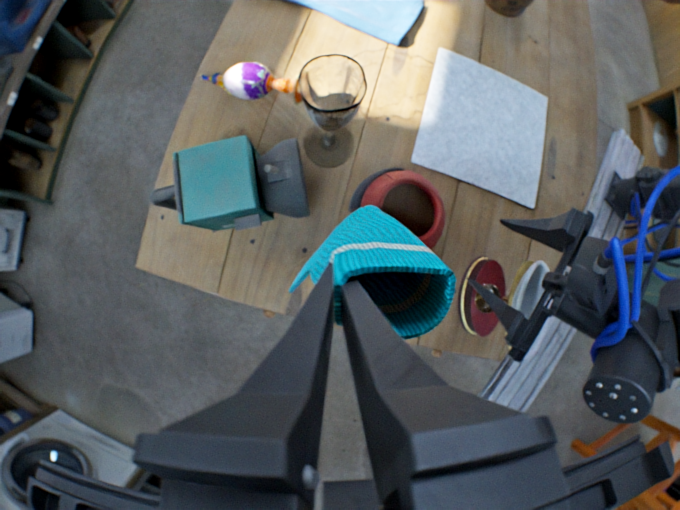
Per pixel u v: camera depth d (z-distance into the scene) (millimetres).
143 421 1180
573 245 261
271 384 66
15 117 959
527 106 468
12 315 918
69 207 1142
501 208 467
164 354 1191
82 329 1153
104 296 1165
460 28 462
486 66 462
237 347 1218
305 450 62
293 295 443
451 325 462
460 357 1294
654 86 1419
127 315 1176
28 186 1043
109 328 1167
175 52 1177
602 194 454
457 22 461
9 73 656
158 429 1187
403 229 161
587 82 486
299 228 443
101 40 1063
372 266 106
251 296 439
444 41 459
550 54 478
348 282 102
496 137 463
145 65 1165
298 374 69
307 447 65
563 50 481
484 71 461
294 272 443
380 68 451
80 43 931
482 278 424
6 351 867
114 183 1165
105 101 1150
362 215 242
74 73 1054
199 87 428
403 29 440
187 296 1200
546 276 269
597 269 170
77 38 956
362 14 437
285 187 344
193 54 1186
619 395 168
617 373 167
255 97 405
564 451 1362
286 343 77
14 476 577
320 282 102
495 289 431
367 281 171
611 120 1368
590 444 1276
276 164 337
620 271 141
